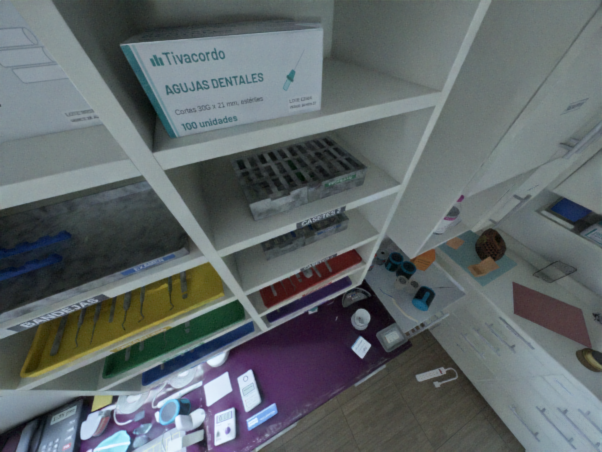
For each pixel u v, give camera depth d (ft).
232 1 0.972
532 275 3.755
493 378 4.164
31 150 0.542
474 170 1.471
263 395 2.609
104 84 0.396
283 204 0.979
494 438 4.258
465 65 1.309
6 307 0.719
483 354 4.191
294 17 1.111
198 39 0.453
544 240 3.694
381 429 4.400
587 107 1.390
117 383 1.331
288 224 0.957
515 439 4.238
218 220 0.988
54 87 0.555
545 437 3.578
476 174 1.472
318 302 2.056
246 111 0.594
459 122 1.454
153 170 0.540
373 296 3.443
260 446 2.461
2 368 0.910
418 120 0.919
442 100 0.824
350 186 1.107
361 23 1.020
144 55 0.435
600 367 2.690
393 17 0.863
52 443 2.602
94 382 1.289
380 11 0.907
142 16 0.888
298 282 1.737
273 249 1.298
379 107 0.714
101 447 2.575
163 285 1.226
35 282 0.783
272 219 0.982
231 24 0.874
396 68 0.931
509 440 4.231
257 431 2.388
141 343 1.416
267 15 1.059
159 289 1.234
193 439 2.478
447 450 4.165
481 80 1.262
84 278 0.789
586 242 2.914
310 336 3.057
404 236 2.389
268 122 0.624
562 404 3.156
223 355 2.836
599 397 2.594
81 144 0.558
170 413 2.621
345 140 1.495
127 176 0.524
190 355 1.767
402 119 0.994
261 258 1.376
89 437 2.604
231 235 0.921
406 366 5.146
